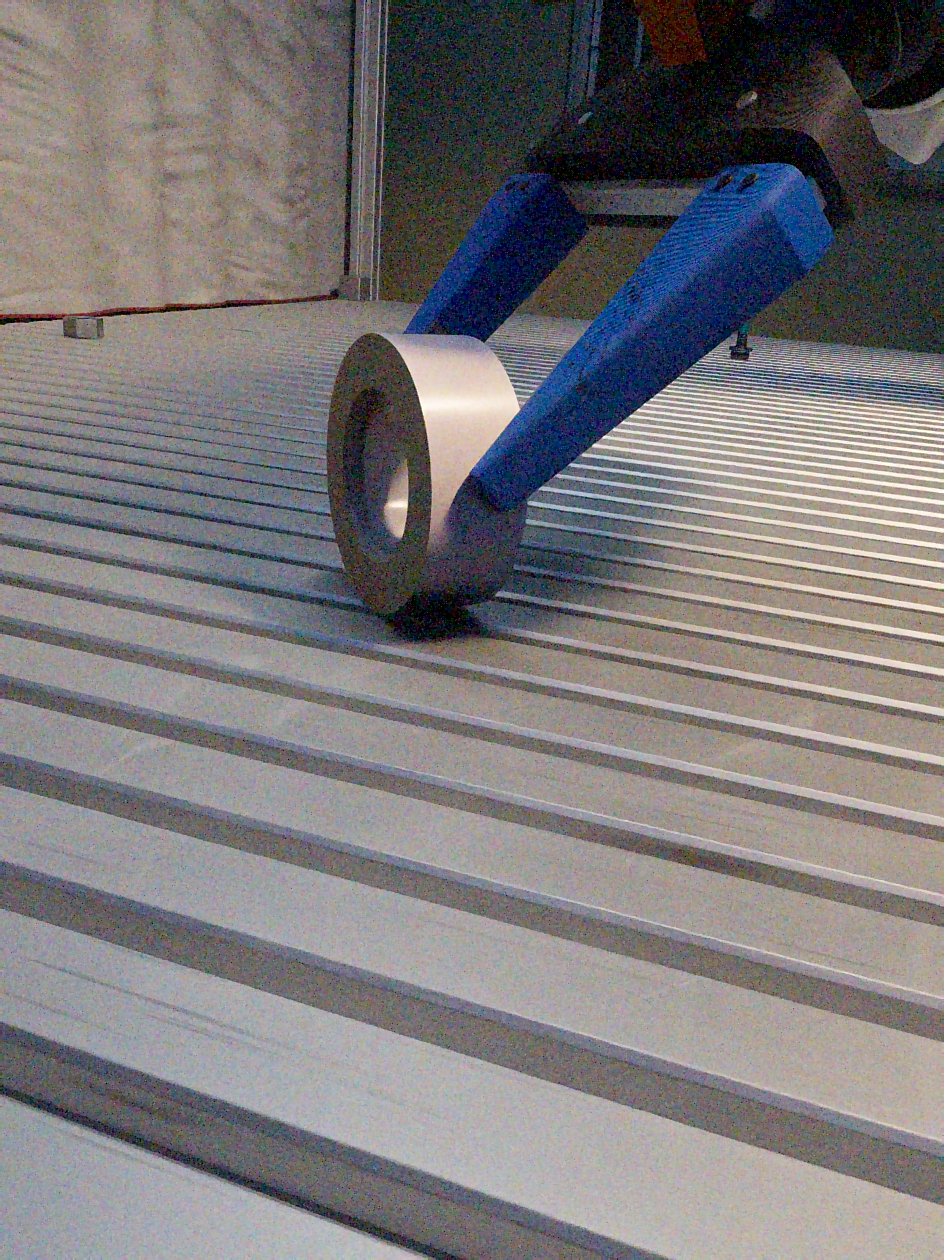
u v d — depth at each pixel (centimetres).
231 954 17.2
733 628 32.7
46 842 19.2
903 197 185.3
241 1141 13.8
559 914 18.6
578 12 185.3
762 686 29.2
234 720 24.3
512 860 19.7
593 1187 13.0
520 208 34.7
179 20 118.4
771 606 35.0
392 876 19.6
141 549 36.1
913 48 31.5
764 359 117.4
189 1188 12.6
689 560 39.5
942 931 18.5
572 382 26.4
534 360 100.2
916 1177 14.2
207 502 42.6
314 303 150.2
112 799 21.4
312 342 102.4
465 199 209.8
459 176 208.7
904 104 34.5
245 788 21.5
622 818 21.4
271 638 30.3
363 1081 14.3
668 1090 15.1
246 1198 12.5
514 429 26.9
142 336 96.4
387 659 29.3
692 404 79.9
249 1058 14.6
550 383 27.0
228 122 131.7
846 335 195.4
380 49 151.8
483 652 29.4
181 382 72.4
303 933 17.2
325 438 56.9
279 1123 13.6
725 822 21.5
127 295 118.7
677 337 26.4
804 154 25.6
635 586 36.2
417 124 208.1
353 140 156.8
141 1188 12.5
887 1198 13.1
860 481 56.6
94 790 21.5
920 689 29.0
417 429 27.5
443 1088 14.3
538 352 108.1
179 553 35.9
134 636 28.7
